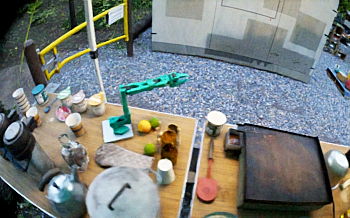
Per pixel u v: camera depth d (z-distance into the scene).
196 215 0.692
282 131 0.900
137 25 3.583
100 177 0.544
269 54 2.850
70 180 0.588
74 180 0.610
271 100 2.526
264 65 3.027
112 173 0.560
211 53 3.056
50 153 0.780
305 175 0.720
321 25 2.212
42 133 0.856
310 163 0.769
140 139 0.932
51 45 1.156
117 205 0.480
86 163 0.776
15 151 0.455
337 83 3.402
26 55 0.898
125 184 0.498
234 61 3.092
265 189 0.668
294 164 0.761
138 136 0.944
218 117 0.953
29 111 0.833
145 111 1.074
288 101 2.589
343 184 0.790
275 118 2.272
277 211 0.715
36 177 0.597
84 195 0.613
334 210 0.669
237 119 2.180
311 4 2.022
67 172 0.732
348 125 2.396
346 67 4.717
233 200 0.751
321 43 2.440
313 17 2.166
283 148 0.823
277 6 2.217
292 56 2.772
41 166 0.601
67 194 0.538
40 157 0.595
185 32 2.833
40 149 0.607
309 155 0.804
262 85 2.768
